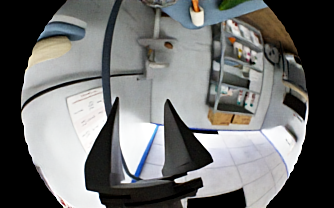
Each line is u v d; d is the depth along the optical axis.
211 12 0.201
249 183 0.757
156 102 1.686
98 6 0.184
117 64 0.599
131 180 0.959
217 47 1.191
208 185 1.066
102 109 0.511
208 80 1.417
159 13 0.800
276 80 0.924
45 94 0.119
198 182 0.053
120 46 0.569
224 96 1.454
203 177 1.251
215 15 0.212
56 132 0.177
